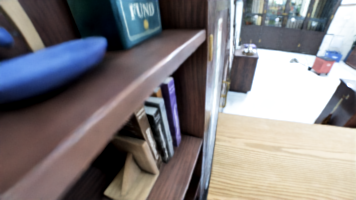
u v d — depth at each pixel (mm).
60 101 72
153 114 243
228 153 465
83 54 72
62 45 120
